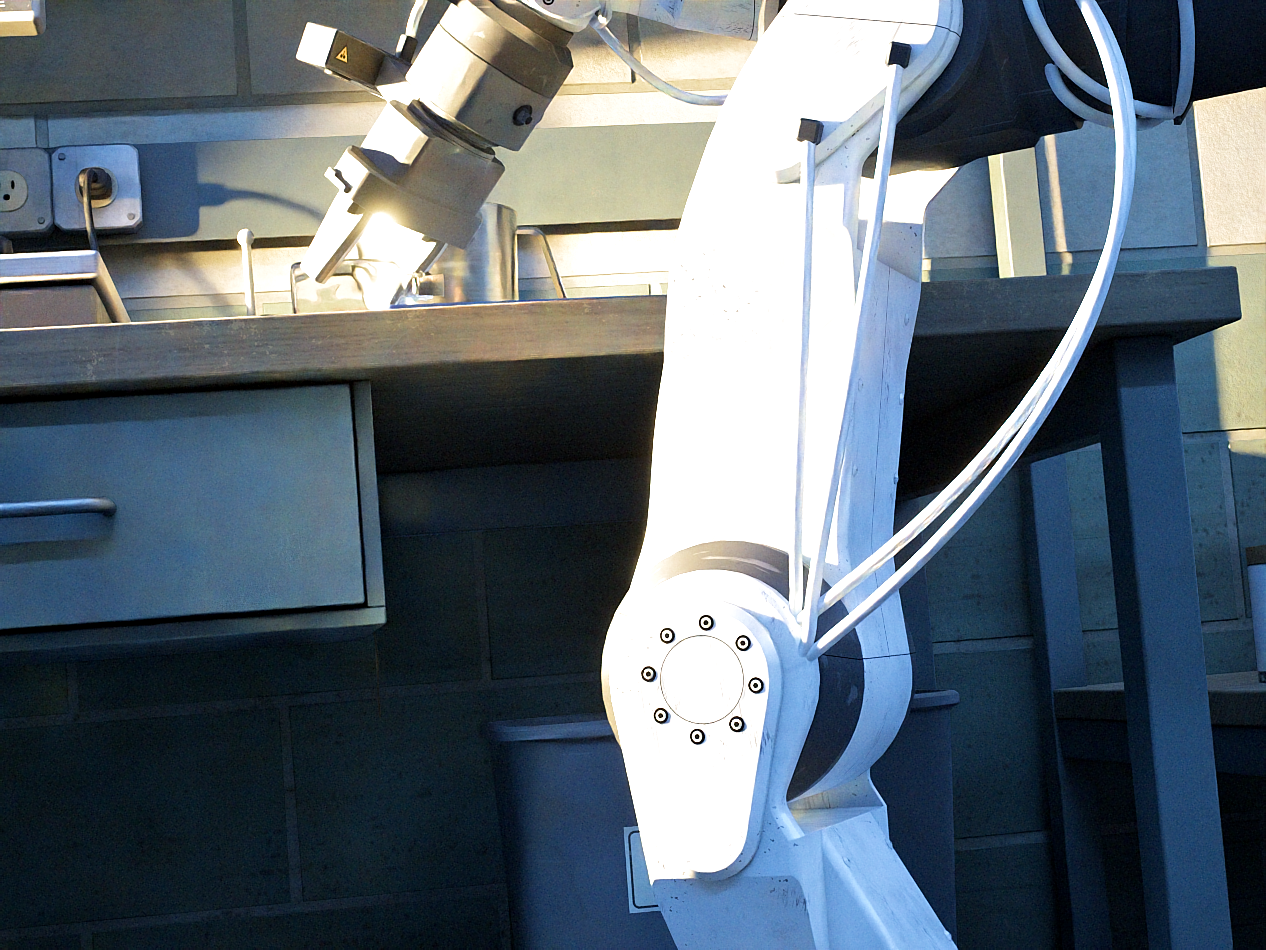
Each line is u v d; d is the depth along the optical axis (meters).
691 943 1.109
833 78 1.091
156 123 2.158
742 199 1.115
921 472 1.998
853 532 1.130
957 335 1.430
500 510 2.077
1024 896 2.220
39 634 1.365
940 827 1.665
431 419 1.665
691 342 1.148
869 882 1.126
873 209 1.062
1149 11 1.071
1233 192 2.332
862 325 1.060
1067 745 2.150
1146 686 1.479
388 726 2.136
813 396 1.126
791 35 1.101
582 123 2.226
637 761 1.108
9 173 2.055
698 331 1.144
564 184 2.180
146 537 1.362
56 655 1.564
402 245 1.453
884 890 1.139
